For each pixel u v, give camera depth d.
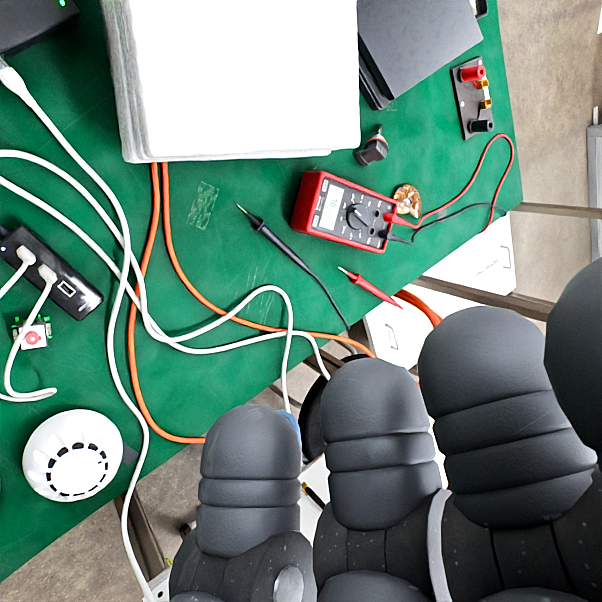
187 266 0.497
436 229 0.706
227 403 0.568
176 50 0.323
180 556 0.080
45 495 0.431
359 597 0.061
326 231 0.543
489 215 0.772
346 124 0.420
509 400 0.052
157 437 0.526
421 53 0.521
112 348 0.468
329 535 0.072
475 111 0.684
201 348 0.530
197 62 0.334
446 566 0.051
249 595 0.069
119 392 0.485
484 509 0.050
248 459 0.080
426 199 0.678
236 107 0.359
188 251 0.493
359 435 0.073
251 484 0.079
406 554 0.063
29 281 0.396
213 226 0.502
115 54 0.350
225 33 0.340
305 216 0.527
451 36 0.511
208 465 0.082
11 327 0.415
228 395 0.566
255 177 0.516
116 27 0.335
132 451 0.512
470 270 1.710
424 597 0.060
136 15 0.303
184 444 0.548
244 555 0.074
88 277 0.444
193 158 0.392
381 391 0.074
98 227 0.438
